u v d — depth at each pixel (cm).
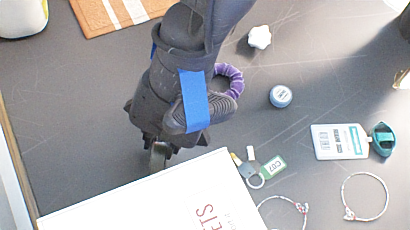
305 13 98.1
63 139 80.7
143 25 92.6
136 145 81.6
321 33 96.3
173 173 53.5
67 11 92.2
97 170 79.0
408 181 84.0
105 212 50.8
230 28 49.8
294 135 85.6
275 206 79.5
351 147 85.3
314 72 92.0
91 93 85.0
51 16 91.3
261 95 88.5
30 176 77.4
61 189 77.0
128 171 79.5
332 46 95.2
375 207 81.2
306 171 82.8
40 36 89.1
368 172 83.9
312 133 85.8
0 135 79.9
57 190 76.8
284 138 85.1
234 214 52.1
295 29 96.0
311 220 79.1
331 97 89.9
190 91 56.1
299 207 79.5
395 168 84.8
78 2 92.9
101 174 78.8
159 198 52.0
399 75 93.6
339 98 90.0
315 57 93.6
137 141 82.0
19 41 88.2
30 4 81.6
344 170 83.6
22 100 83.1
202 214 51.7
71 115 82.8
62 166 78.7
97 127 82.3
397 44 97.1
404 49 96.7
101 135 81.8
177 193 52.5
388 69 94.1
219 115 58.9
